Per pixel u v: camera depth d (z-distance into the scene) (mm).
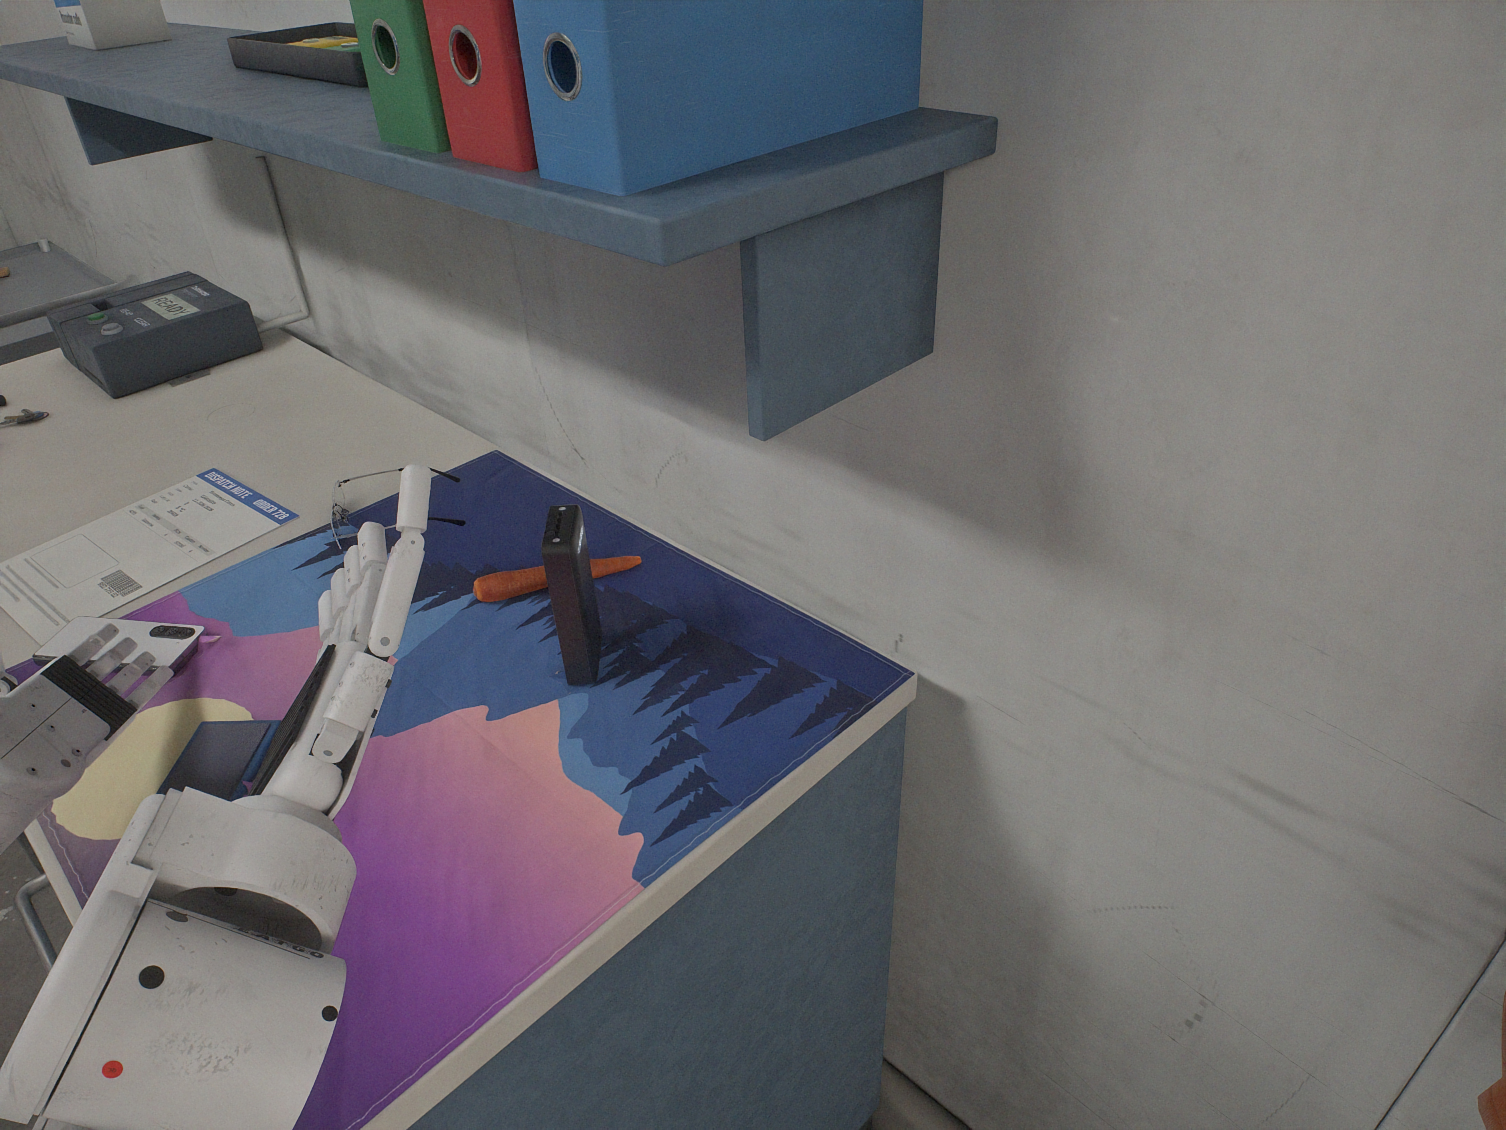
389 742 853
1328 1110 859
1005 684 912
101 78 1053
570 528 836
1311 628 676
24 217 3078
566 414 1247
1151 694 799
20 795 626
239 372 1539
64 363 1607
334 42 1048
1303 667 693
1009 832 1001
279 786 412
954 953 1170
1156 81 591
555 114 540
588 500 1174
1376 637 646
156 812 369
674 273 982
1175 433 685
